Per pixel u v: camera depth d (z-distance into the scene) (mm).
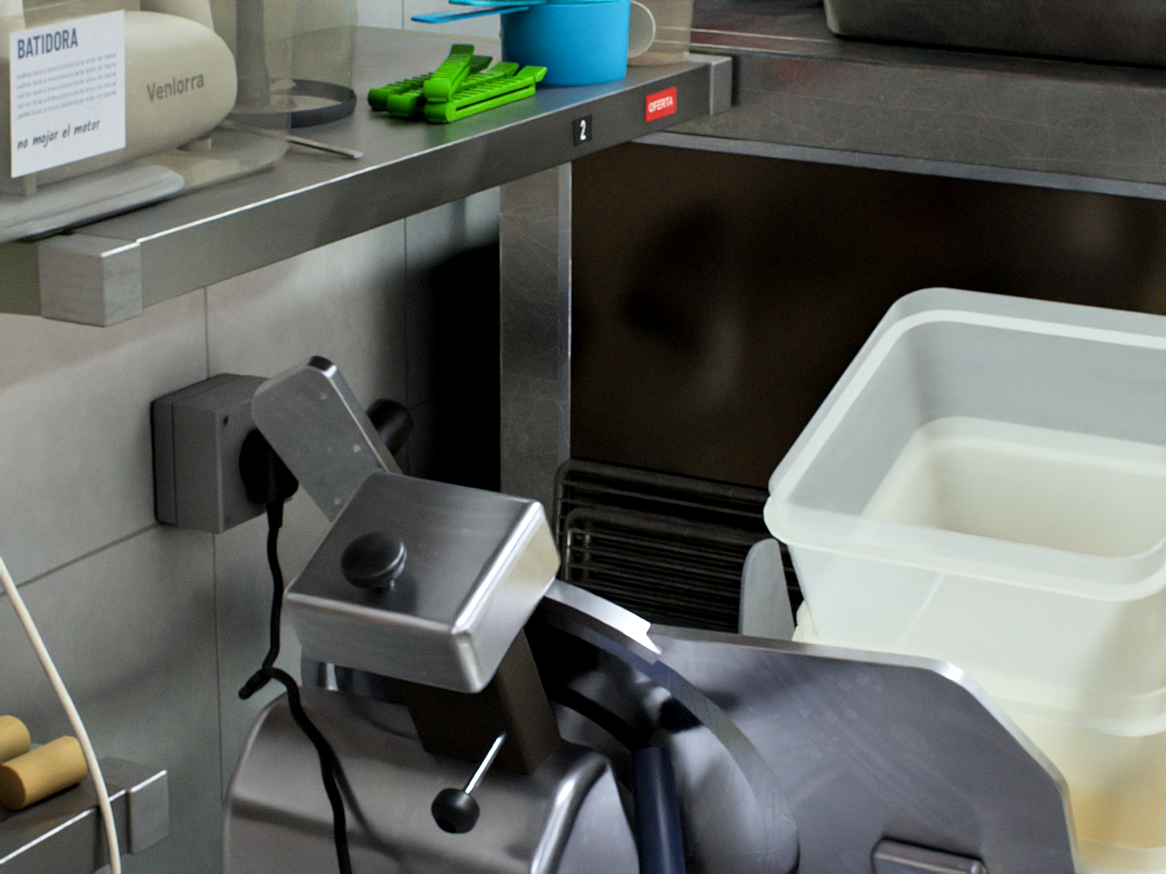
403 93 1684
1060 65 1813
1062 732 1535
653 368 1962
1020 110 1787
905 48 1878
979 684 1574
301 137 1588
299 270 2003
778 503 1468
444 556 1473
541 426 2021
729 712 1532
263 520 2009
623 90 1747
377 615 1455
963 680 1431
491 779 1549
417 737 1585
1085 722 1440
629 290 1956
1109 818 1561
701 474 1965
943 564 1415
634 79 1781
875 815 1539
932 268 1842
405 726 1597
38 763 1371
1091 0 1806
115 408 1838
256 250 1425
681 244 1927
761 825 1595
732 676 1509
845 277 1874
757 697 1512
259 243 1426
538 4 1741
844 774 1525
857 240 1863
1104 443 1587
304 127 1617
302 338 2019
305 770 1595
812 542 1448
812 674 1476
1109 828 1567
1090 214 1780
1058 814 1466
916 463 1645
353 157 1528
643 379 1968
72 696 1842
